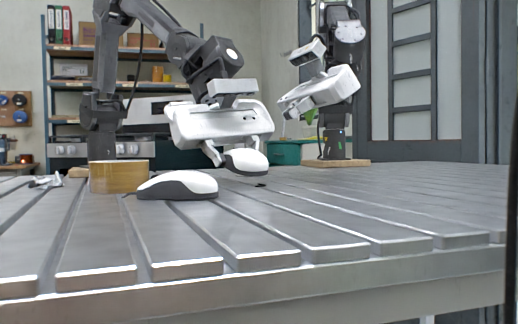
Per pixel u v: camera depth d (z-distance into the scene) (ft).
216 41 2.766
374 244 1.164
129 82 12.440
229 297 1.014
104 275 0.928
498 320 5.976
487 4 5.821
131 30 13.822
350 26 2.959
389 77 7.020
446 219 1.447
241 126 2.819
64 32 12.108
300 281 1.069
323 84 2.815
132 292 0.947
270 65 14.190
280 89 13.389
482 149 5.845
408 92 6.805
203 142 2.679
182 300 0.981
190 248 1.098
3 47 12.834
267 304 1.079
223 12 14.624
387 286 1.184
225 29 14.660
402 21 6.851
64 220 1.550
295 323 1.104
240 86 2.682
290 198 2.010
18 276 0.889
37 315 0.890
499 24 5.828
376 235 1.210
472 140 5.874
